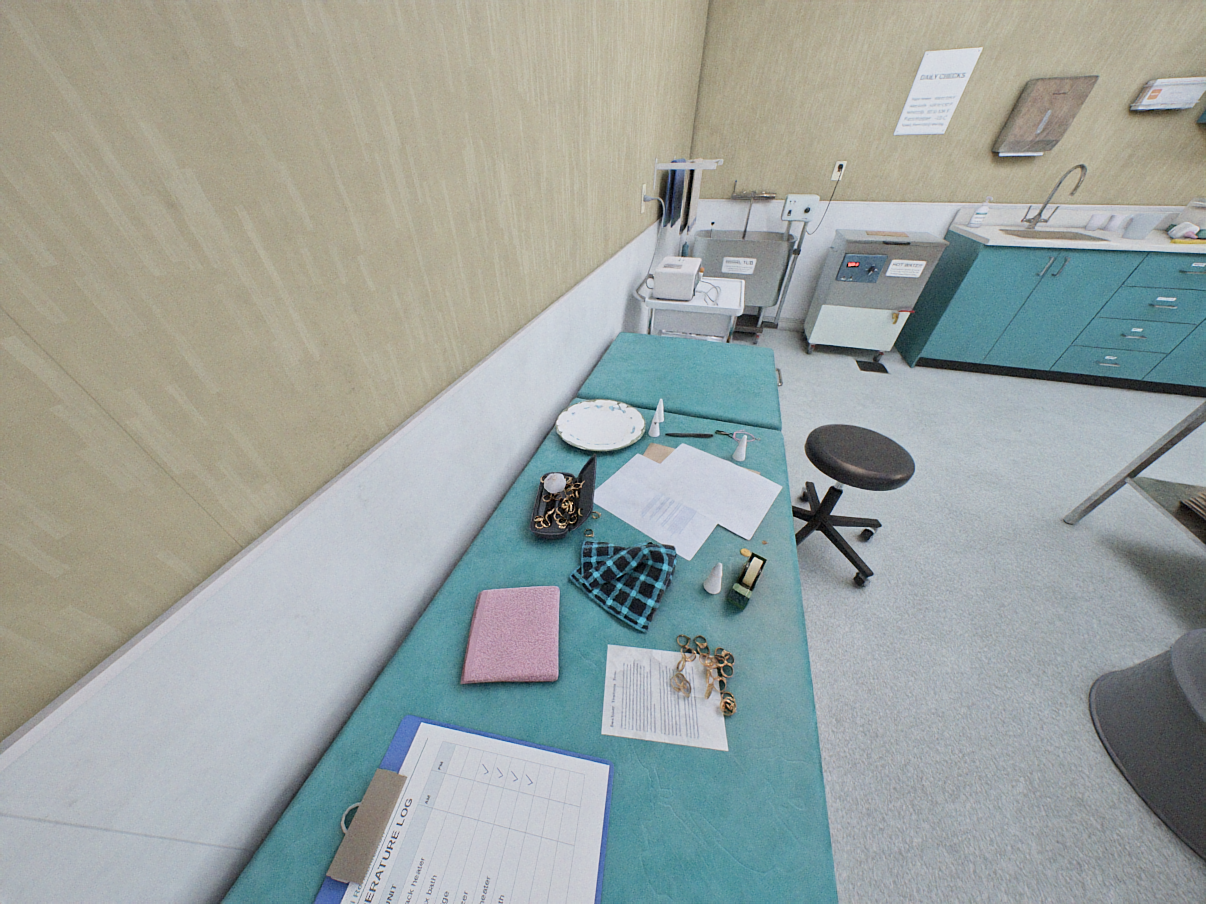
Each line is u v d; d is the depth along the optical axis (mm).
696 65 2530
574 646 630
